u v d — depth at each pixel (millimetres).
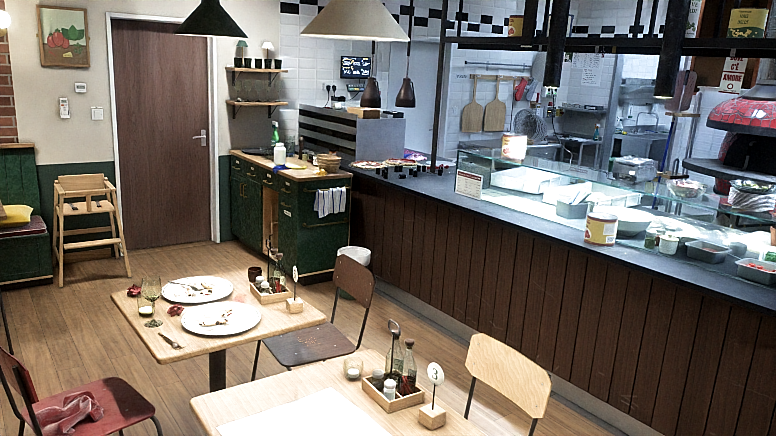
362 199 4849
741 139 4855
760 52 2927
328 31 1381
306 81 5888
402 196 4401
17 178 4616
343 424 1772
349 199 4834
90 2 4644
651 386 2918
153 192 5380
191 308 2503
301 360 2736
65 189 4712
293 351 2814
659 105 9686
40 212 4743
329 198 4623
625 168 3294
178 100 5316
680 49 2905
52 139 4714
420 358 3730
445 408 1883
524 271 3509
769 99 4501
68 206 4665
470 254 3870
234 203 5611
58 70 4626
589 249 3059
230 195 5705
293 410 1827
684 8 2852
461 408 3216
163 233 5522
